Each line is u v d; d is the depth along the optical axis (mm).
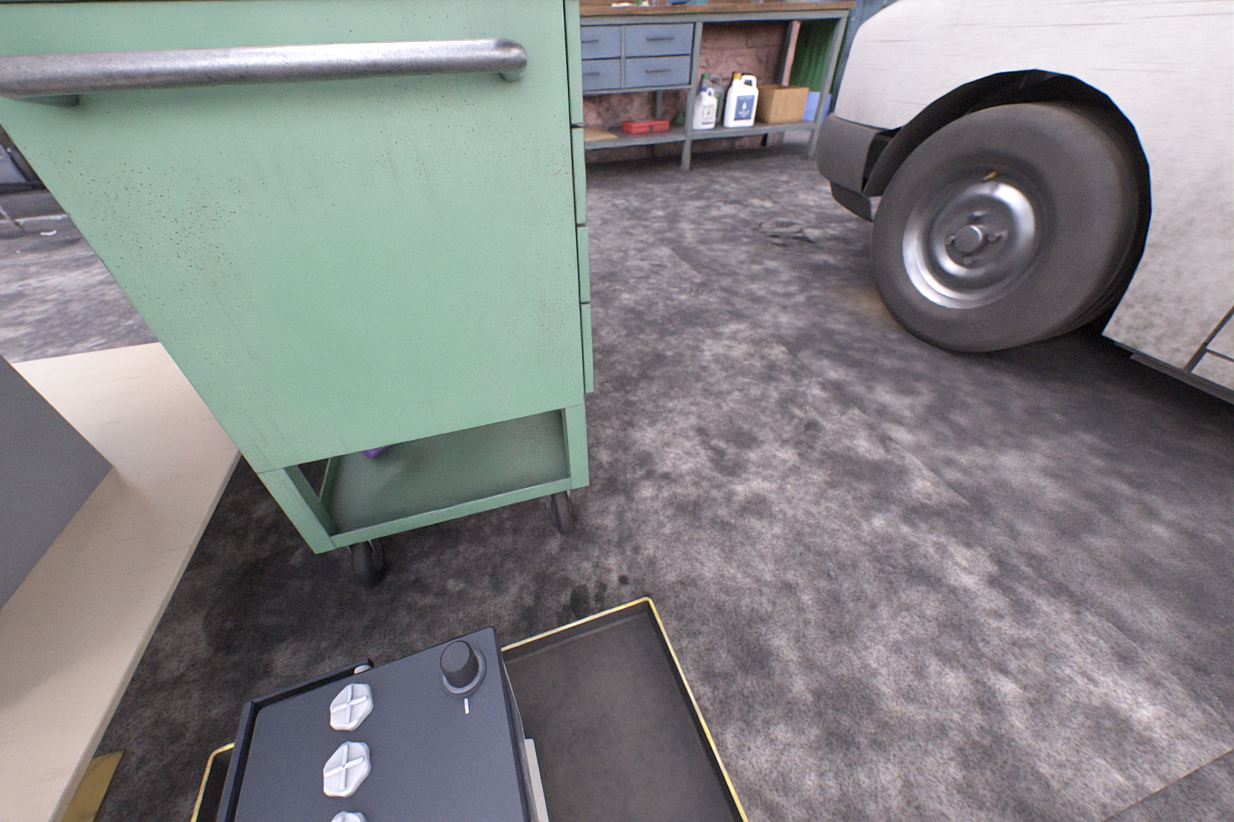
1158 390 1120
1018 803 534
